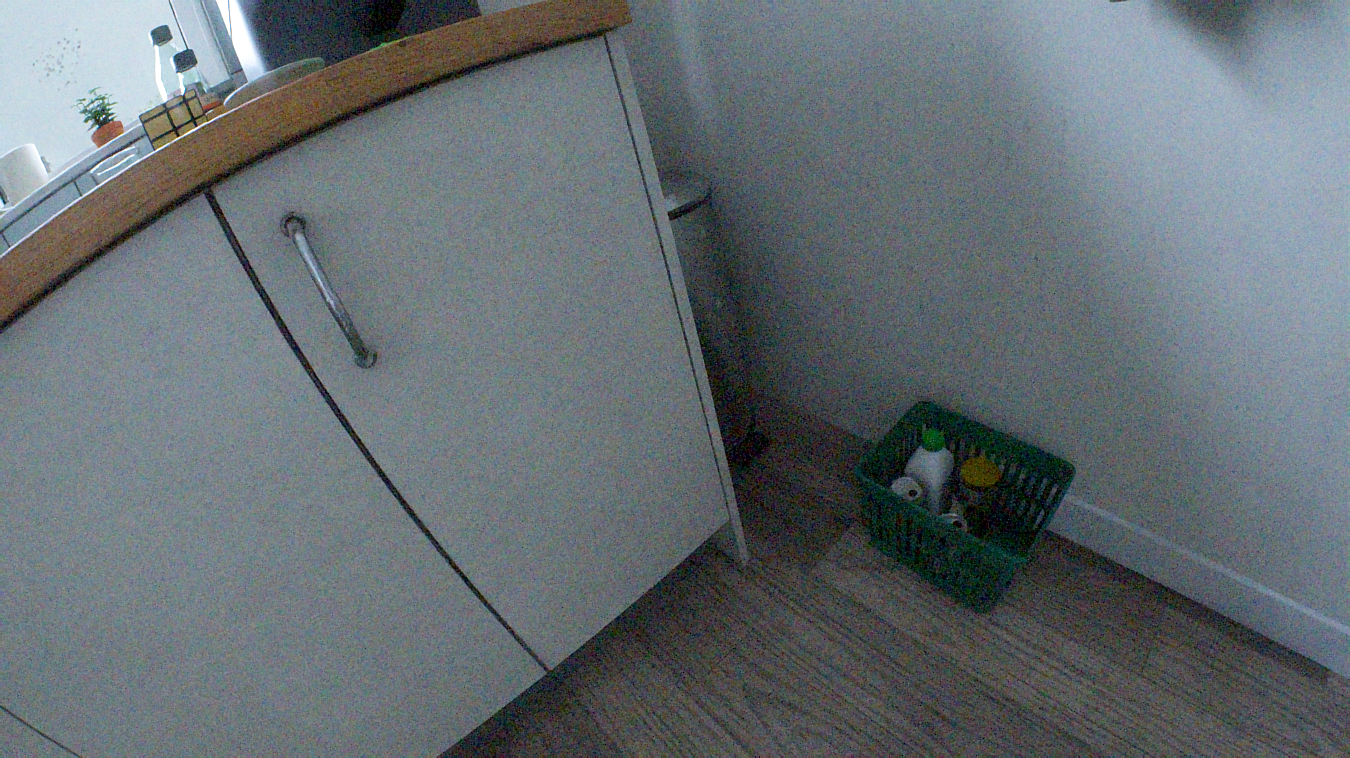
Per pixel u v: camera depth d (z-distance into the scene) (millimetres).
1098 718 541
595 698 801
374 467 459
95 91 518
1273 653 467
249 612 399
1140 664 569
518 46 381
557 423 572
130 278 268
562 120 454
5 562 230
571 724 770
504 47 374
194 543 350
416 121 373
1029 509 781
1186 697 498
